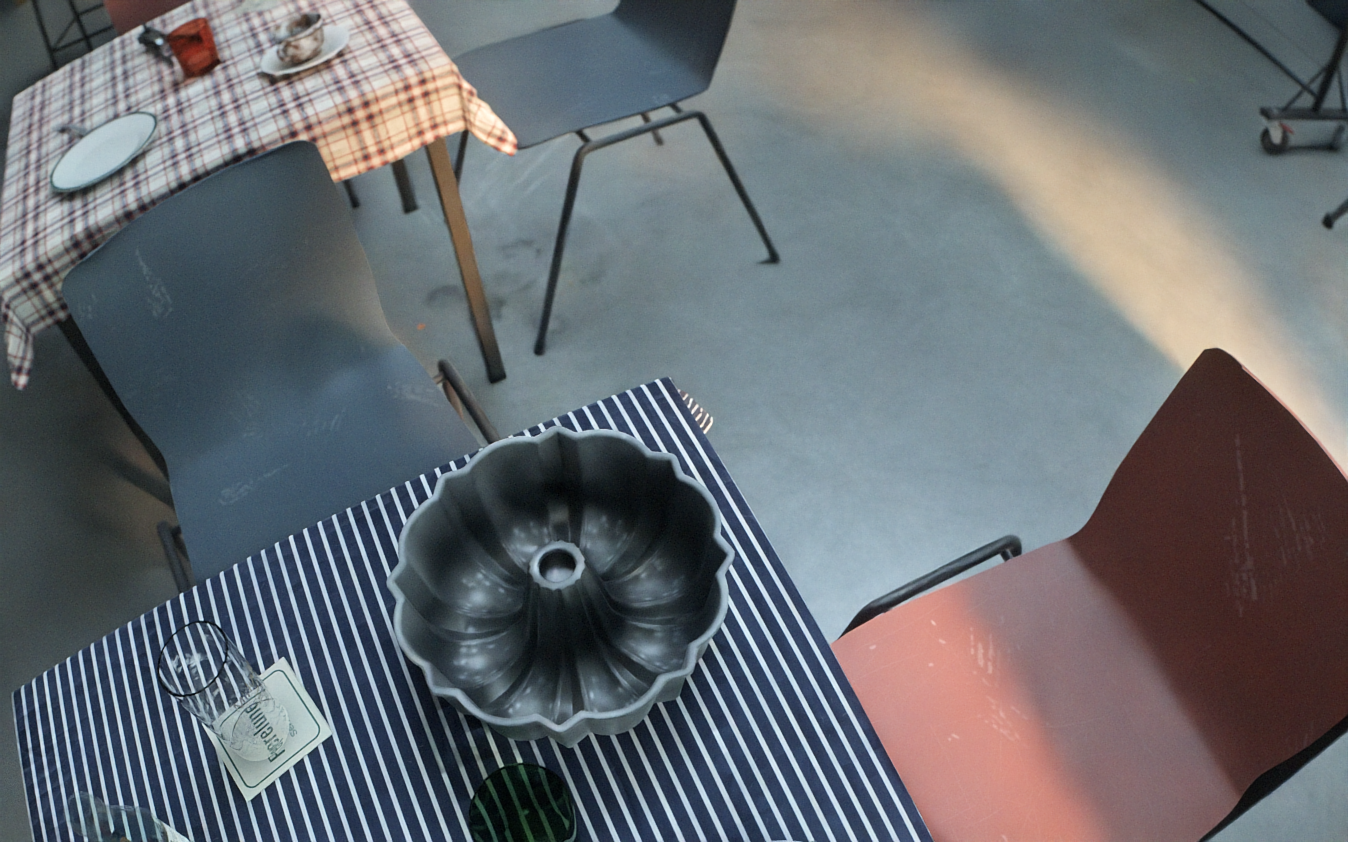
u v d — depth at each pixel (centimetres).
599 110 148.8
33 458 193.7
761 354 184.1
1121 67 214.9
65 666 89.9
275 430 132.7
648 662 84.3
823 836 80.0
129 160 113.1
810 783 81.3
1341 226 194.1
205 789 84.9
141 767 86.0
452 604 85.6
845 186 198.4
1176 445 97.8
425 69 114.8
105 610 179.1
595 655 83.6
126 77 126.1
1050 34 220.2
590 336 188.1
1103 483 171.8
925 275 188.8
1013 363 180.8
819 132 205.1
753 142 204.7
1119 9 227.0
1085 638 115.5
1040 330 183.2
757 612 85.7
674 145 205.7
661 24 153.8
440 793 83.2
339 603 89.0
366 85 114.9
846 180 199.0
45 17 283.6
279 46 112.4
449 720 84.9
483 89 153.6
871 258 190.8
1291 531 89.5
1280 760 100.5
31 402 199.5
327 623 88.5
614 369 185.1
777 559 87.3
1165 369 179.4
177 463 130.3
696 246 194.2
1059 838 107.9
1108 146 202.3
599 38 158.4
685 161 203.6
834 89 210.9
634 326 188.2
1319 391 177.0
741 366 183.5
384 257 200.4
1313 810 151.8
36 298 117.0
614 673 83.9
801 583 169.2
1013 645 115.5
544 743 83.7
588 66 155.1
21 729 88.4
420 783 83.6
